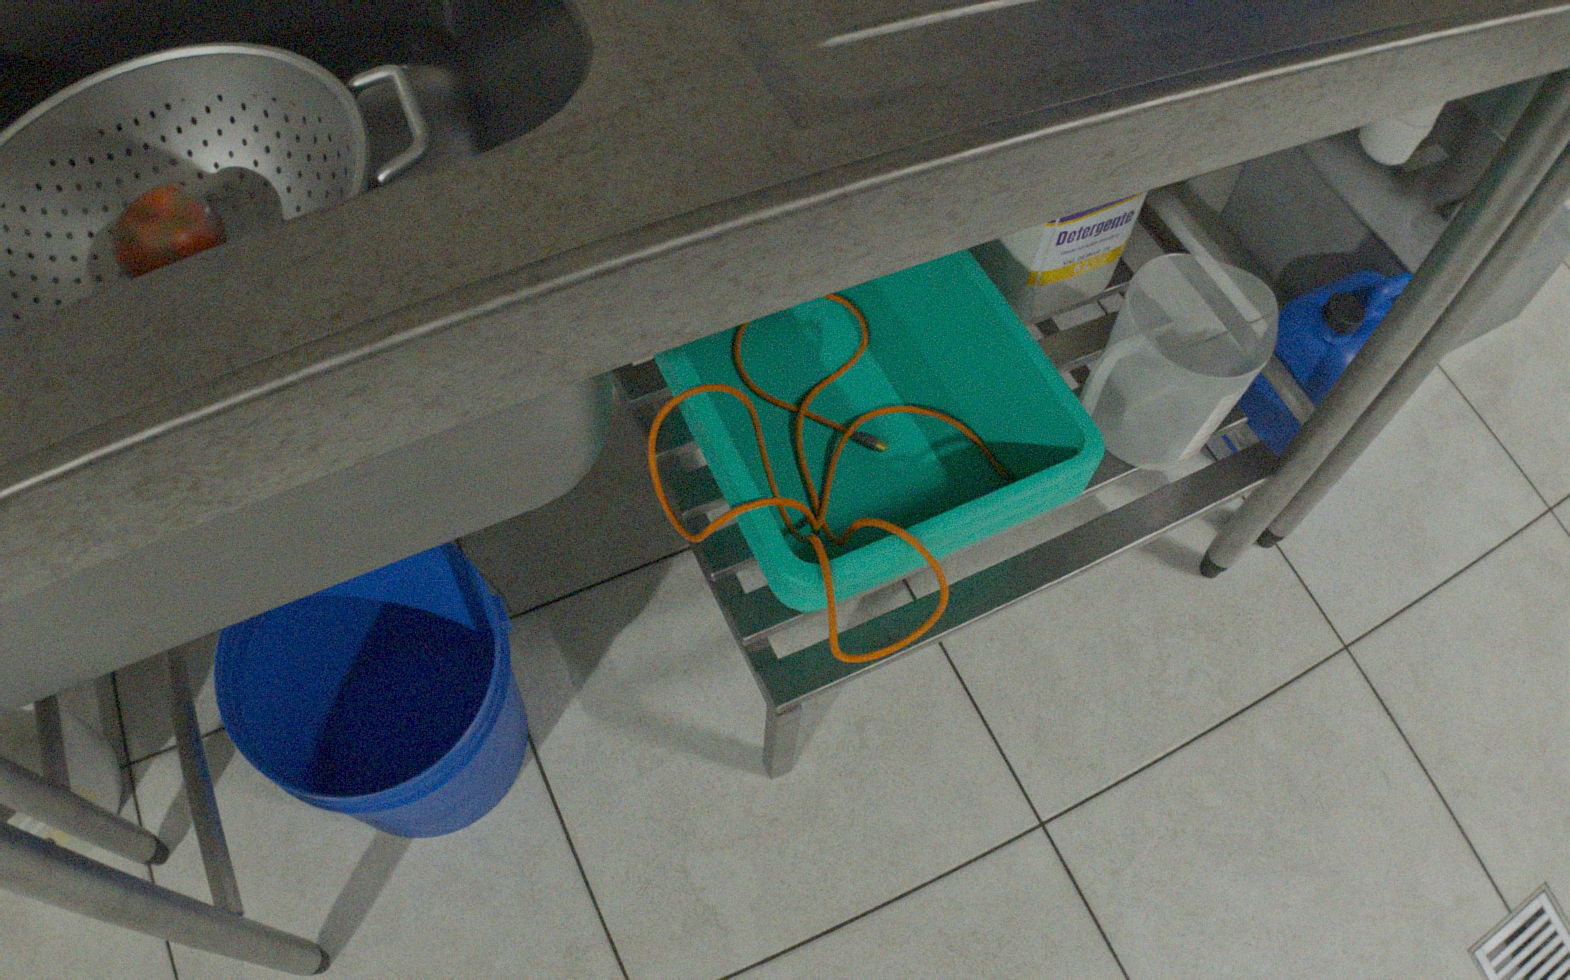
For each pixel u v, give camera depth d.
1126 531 0.986
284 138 0.574
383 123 0.674
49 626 0.408
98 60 0.574
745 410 1.011
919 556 0.831
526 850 1.038
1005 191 0.333
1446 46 0.374
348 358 0.268
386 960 0.971
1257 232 1.456
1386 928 0.996
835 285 0.336
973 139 0.314
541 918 1.003
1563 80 0.573
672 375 0.903
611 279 0.288
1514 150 0.633
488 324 0.281
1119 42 0.356
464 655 1.142
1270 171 1.383
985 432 0.993
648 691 1.131
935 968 0.987
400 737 1.091
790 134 0.321
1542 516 1.269
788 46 0.352
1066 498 0.877
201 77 0.553
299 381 0.265
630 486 1.261
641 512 1.243
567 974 0.975
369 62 0.672
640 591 1.192
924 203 0.321
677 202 0.305
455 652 1.143
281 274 0.289
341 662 1.093
